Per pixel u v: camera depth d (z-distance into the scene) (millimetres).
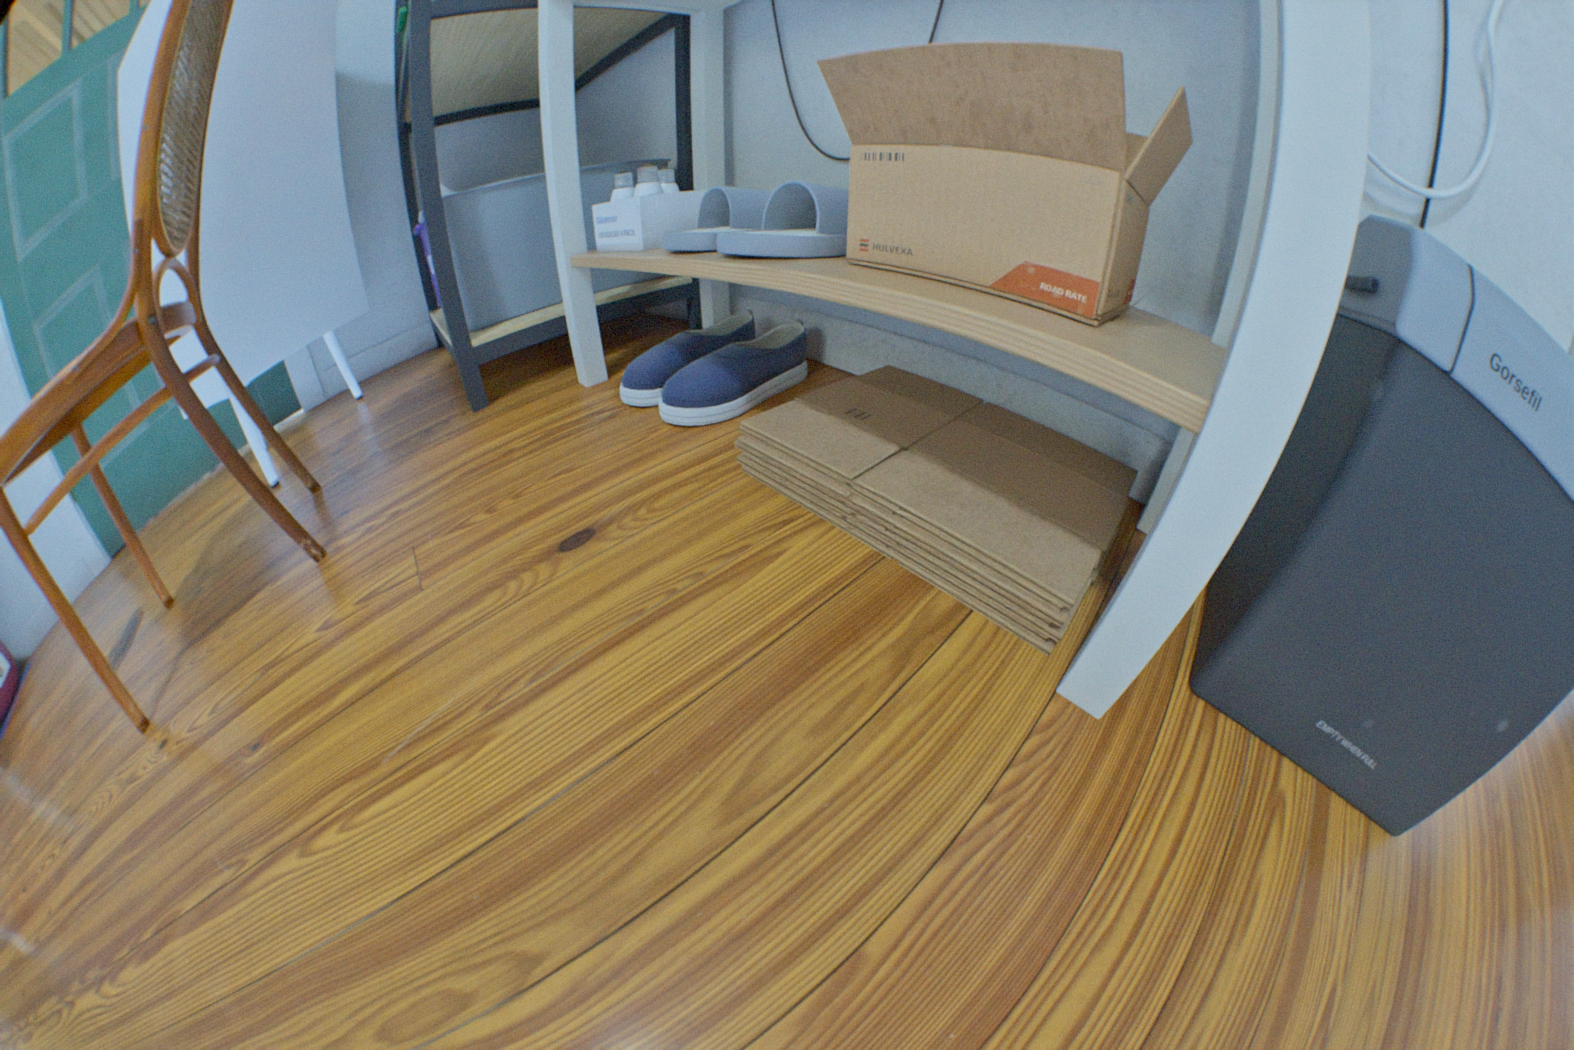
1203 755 240
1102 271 212
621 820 228
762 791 249
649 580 376
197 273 187
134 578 288
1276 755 224
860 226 310
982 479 395
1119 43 221
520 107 827
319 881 144
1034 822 226
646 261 429
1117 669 248
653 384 607
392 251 834
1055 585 298
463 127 770
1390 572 131
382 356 959
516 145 920
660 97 676
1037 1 239
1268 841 177
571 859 206
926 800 243
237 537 405
